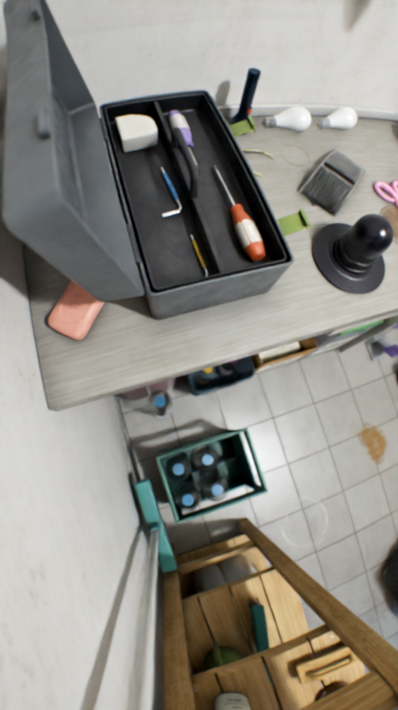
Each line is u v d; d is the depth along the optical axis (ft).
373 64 1.779
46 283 1.622
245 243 1.473
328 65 1.760
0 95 1.355
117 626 1.295
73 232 0.773
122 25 1.236
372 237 1.523
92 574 1.295
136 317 1.629
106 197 1.378
